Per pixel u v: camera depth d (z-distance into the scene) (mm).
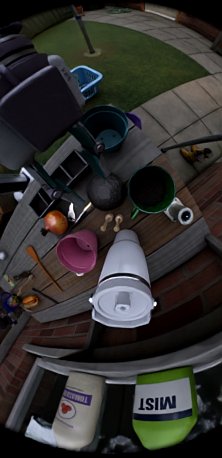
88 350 269
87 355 252
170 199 255
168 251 384
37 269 489
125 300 134
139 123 798
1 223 931
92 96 839
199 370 122
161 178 295
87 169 304
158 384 67
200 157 816
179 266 414
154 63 571
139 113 881
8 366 333
